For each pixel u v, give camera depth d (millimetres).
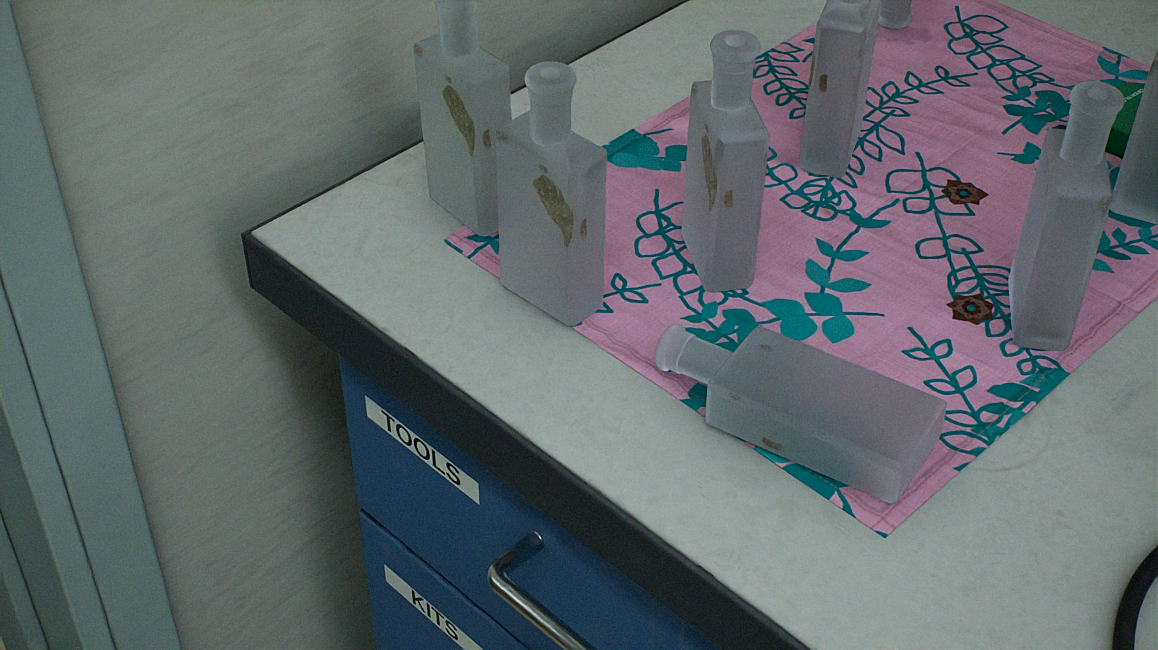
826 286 786
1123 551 660
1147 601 640
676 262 800
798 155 871
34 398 832
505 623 840
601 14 1043
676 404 724
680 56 951
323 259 801
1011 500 681
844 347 753
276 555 1074
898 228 822
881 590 643
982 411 720
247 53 838
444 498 821
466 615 873
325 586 1135
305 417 1024
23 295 794
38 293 800
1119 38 969
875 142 881
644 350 750
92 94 779
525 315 770
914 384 733
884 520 670
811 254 805
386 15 899
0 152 743
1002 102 913
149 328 884
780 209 834
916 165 865
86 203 809
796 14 989
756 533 665
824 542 662
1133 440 709
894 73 936
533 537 761
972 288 786
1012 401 725
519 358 746
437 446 797
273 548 1068
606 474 690
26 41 738
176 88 815
